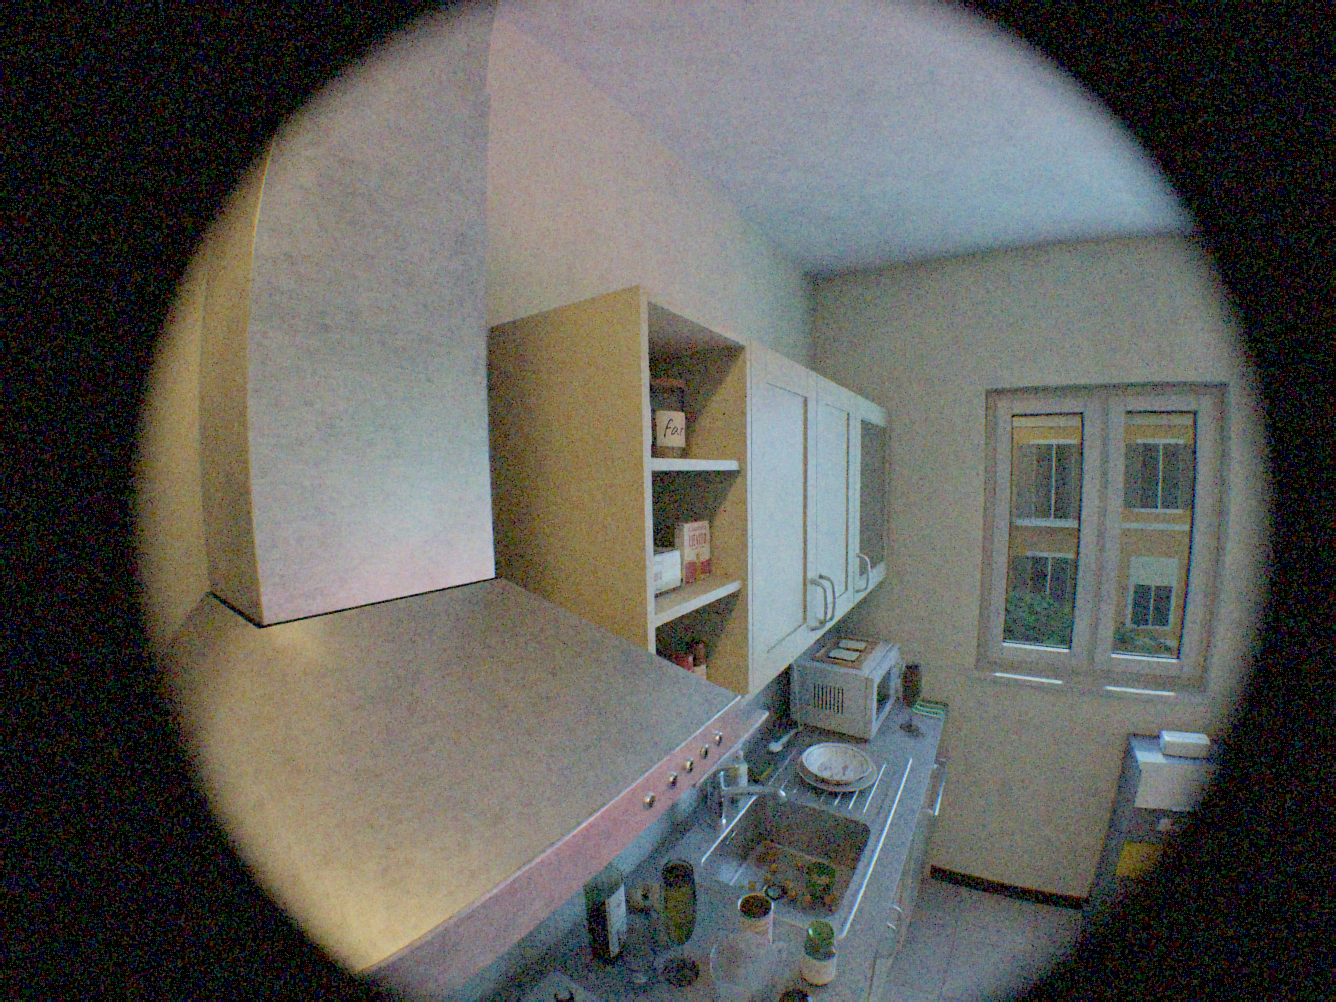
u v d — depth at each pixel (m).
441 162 0.506
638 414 0.687
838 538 1.550
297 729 0.337
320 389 0.425
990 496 2.059
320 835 0.288
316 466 0.426
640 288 0.670
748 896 1.022
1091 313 1.723
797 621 1.259
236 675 0.347
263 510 0.389
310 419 0.419
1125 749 1.736
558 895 0.369
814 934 0.895
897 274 2.085
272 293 0.381
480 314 0.567
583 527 0.759
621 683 0.554
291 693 0.356
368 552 0.470
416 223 0.490
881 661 1.967
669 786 0.496
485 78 0.543
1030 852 1.961
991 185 1.397
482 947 0.306
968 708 2.078
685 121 1.159
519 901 0.336
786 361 1.122
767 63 0.960
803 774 1.621
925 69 0.943
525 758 0.421
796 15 0.820
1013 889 1.989
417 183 0.486
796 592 1.246
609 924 0.929
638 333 0.675
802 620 1.291
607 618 0.749
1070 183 1.326
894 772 1.632
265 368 0.383
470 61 0.521
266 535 0.391
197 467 0.501
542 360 0.777
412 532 0.510
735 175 1.410
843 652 2.023
